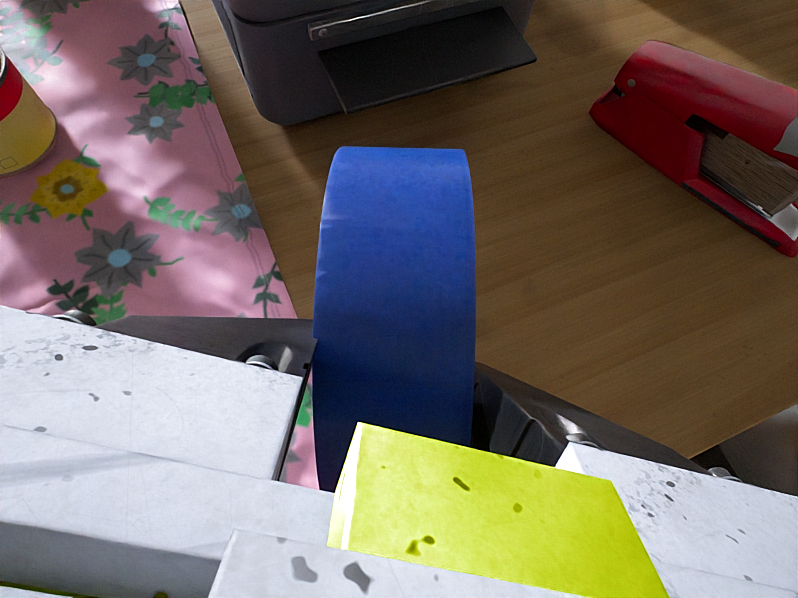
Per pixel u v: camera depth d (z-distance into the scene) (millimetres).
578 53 388
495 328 298
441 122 352
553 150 351
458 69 286
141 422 56
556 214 331
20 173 309
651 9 413
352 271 113
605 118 353
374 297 112
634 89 325
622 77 327
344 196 122
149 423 57
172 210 309
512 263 315
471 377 112
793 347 309
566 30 396
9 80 279
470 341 111
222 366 69
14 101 283
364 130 344
